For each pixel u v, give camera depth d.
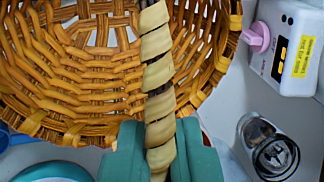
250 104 0.381
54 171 0.320
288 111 0.397
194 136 0.124
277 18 0.307
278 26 0.305
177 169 0.107
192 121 0.134
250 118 0.369
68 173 0.323
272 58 0.310
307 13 0.281
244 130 0.362
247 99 0.378
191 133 0.126
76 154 0.341
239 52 0.362
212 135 0.377
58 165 0.328
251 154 0.335
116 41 0.324
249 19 0.356
